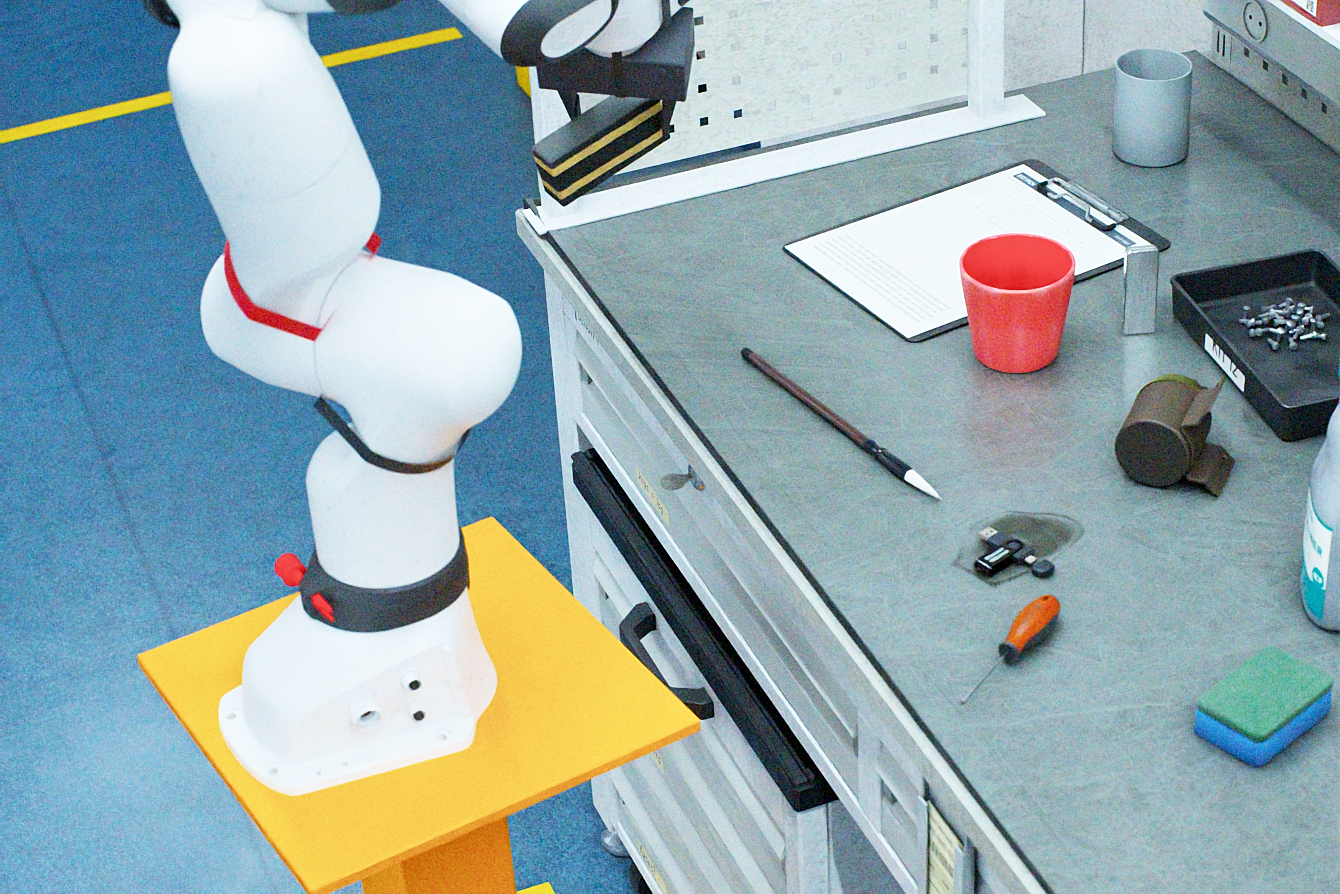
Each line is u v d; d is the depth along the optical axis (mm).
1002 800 1874
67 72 5037
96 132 4802
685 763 2613
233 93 1643
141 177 4635
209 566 3625
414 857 2091
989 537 2128
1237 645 2007
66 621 3534
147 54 5082
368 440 1862
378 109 4805
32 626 3528
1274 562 2093
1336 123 2669
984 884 1944
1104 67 3251
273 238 1731
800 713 2260
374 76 4926
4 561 3661
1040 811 1862
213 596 3566
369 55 5006
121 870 3106
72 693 3400
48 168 4690
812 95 2712
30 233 4483
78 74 5025
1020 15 3223
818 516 2183
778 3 2639
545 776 1972
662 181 2686
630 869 2991
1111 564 2104
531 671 2080
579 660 2089
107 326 4198
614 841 3088
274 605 2171
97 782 3246
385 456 1868
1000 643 1997
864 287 2486
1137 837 1832
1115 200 2612
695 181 2682
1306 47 2599
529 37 2013
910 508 2185
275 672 1980
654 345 2424
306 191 1707
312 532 3681
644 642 2635
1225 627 2026
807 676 2241
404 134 4712
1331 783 1865
